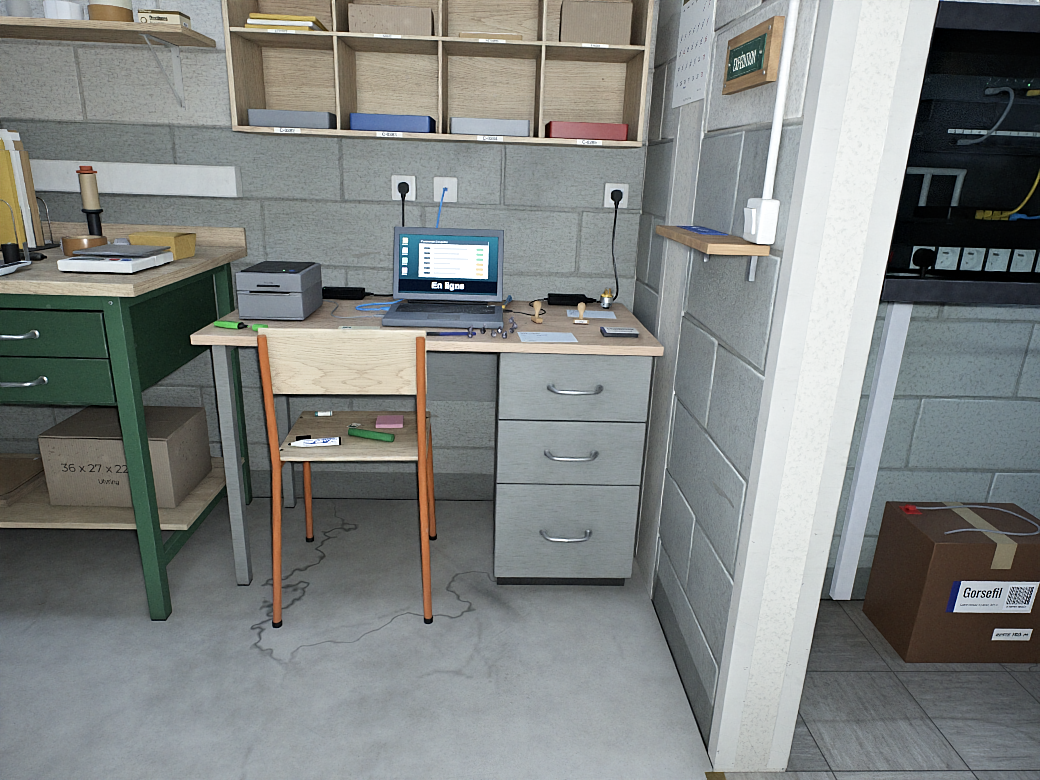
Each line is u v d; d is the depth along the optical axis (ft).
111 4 6.063
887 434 6.112
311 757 4.673
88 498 6.592
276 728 4.900
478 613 6.242
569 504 6.289
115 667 5.424
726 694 4.472
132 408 5.374
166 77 6.517
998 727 5.151
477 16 6.698
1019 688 5.559
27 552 6.927
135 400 5.378
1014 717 5.253
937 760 4.836
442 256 6.803
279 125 6.175
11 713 4.945
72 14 6.148
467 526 7.740
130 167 6.855
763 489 4.019
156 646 5.672
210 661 5.526
